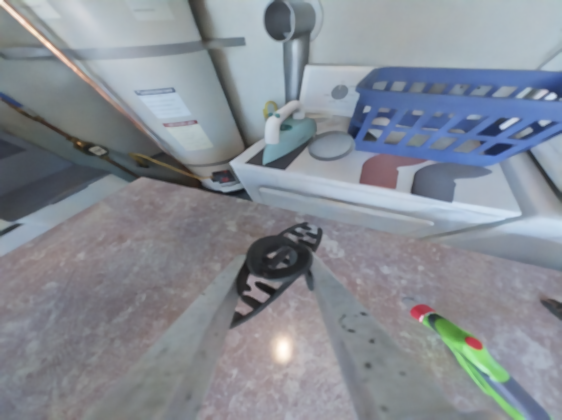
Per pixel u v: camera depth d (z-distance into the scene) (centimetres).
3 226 65.1
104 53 50.0
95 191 60.1
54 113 71.2
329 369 23.2
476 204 35.2
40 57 62.5
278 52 70.0
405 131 39.2
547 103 26.6
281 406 21.1
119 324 27.2
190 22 55.3
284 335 25.8
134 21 46.2
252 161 47.0
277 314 27.6
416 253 34.1
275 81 81.6
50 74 66.0
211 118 80.2
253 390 22.0
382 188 39.1
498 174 41.5
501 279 30.4
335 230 38.2
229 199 45.6
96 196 61.1
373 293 29.4
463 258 33.2
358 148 48.6
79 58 51.8
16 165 53.4
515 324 26.0
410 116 57.2
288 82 72.5
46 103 68.3
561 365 22.9
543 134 31.8
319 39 62.4
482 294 28.9
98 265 33.9
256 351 24.6
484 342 24.7
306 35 57.9
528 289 29.3
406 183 40.0
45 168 58.9
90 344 25.6
